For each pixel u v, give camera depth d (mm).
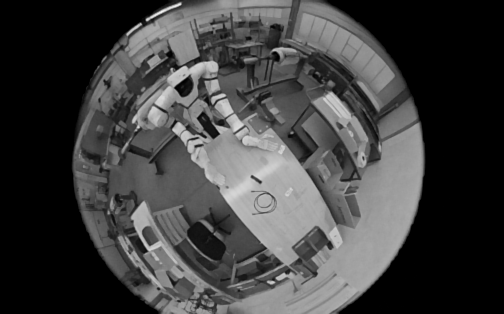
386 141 756
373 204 576
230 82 2149
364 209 700
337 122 859
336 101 942
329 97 956
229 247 1348
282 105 1970
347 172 1643
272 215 729
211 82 527
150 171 1626
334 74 1778
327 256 562
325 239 587
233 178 794
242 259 1283
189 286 384
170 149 1738
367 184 945
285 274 611
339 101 961
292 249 643
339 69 1479
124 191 1445
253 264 1026
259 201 756
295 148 1749
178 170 1646
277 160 828
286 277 630
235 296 506
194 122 686
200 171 1649
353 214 611
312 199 752
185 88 429
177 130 598
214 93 588
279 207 743
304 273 504
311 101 912
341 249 553
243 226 1453
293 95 2065
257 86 1680
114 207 691
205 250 545
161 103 338
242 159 828
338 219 716
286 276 631
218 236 962
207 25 787
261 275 671
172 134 1499
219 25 2111
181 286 307
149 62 737
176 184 1587
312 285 340
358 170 734
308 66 2285
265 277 649
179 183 1593
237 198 760
